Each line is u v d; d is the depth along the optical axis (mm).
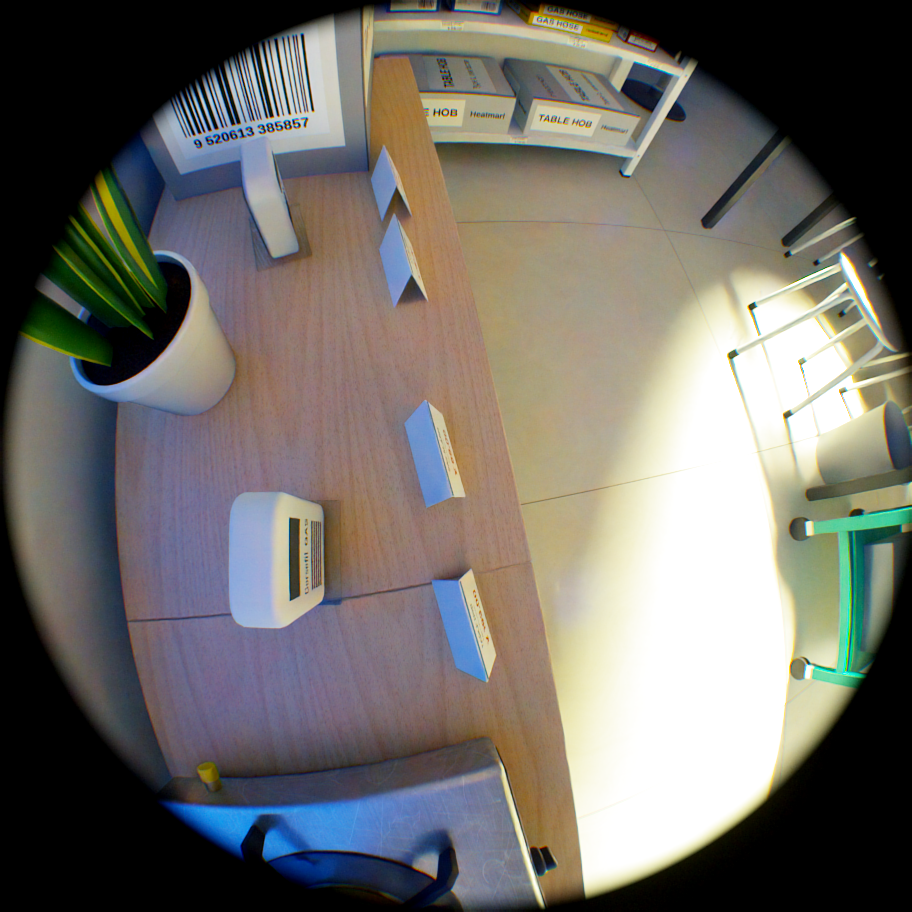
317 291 397
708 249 1086
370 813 223
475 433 383
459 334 406
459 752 278
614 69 902
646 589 796
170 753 265
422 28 552
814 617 840
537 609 352
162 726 272
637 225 1054
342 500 352
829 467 905
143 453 332
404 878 205
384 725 309
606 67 915
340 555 340
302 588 252
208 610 310
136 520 317
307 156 401
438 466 322
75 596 282
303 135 368
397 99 501
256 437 353
